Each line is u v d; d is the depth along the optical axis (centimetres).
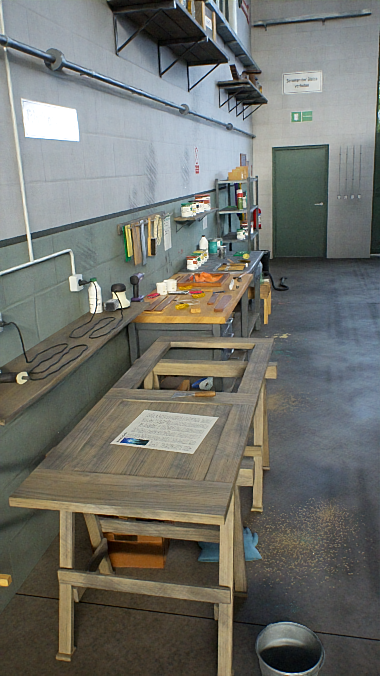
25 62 256.5
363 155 1046.5
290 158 1094.7
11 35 244.6
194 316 365.1
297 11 1003.6
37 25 266.5
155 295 423.5
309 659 203.0
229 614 206.3
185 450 213.4
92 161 332.9
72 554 220.1
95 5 333.0
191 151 581.7
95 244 339.6
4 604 247.6
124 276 390.7
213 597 205.4
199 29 427.9
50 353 256.0
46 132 276.3
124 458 209.7
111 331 286.8
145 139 431.0
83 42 317.4
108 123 356.5
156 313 377.4
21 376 214.3
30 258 262.1
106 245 357.0
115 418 244.2
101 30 342.6
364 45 996.3
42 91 272.4
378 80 1031.4
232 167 846.1
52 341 274.4
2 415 191.7
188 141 568.0
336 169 1063.2
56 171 288.2
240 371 311.5
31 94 262.2
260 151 1083.0
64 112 295.0
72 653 221.0
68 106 300.4
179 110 521.9
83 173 320.7
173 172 513.4
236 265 538.9
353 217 1080.8
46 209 278.5
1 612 245.3
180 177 538.9
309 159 1087.9
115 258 373.0
